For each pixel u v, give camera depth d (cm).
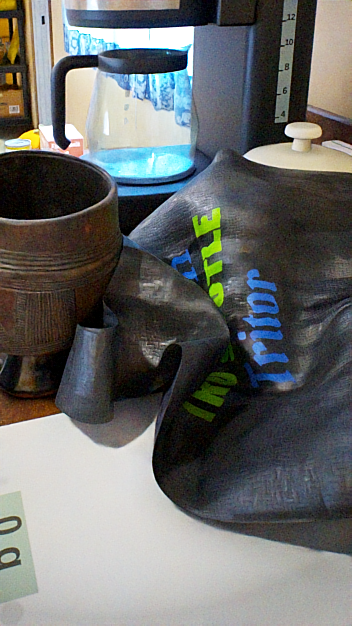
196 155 81.7
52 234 35.1
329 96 84.3
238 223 43.8
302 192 45.8
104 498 32.1
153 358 38.9
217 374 41.8
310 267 43.4
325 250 44.2
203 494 31.0
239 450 32.0
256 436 32.0
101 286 38.4
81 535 30.0
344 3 78.9
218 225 44.5
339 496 26.4
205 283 46.3
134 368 38.9
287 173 48.1
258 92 66.0
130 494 32.3
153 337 39.2
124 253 40.2
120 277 39.4
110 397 34.5
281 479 28.4
